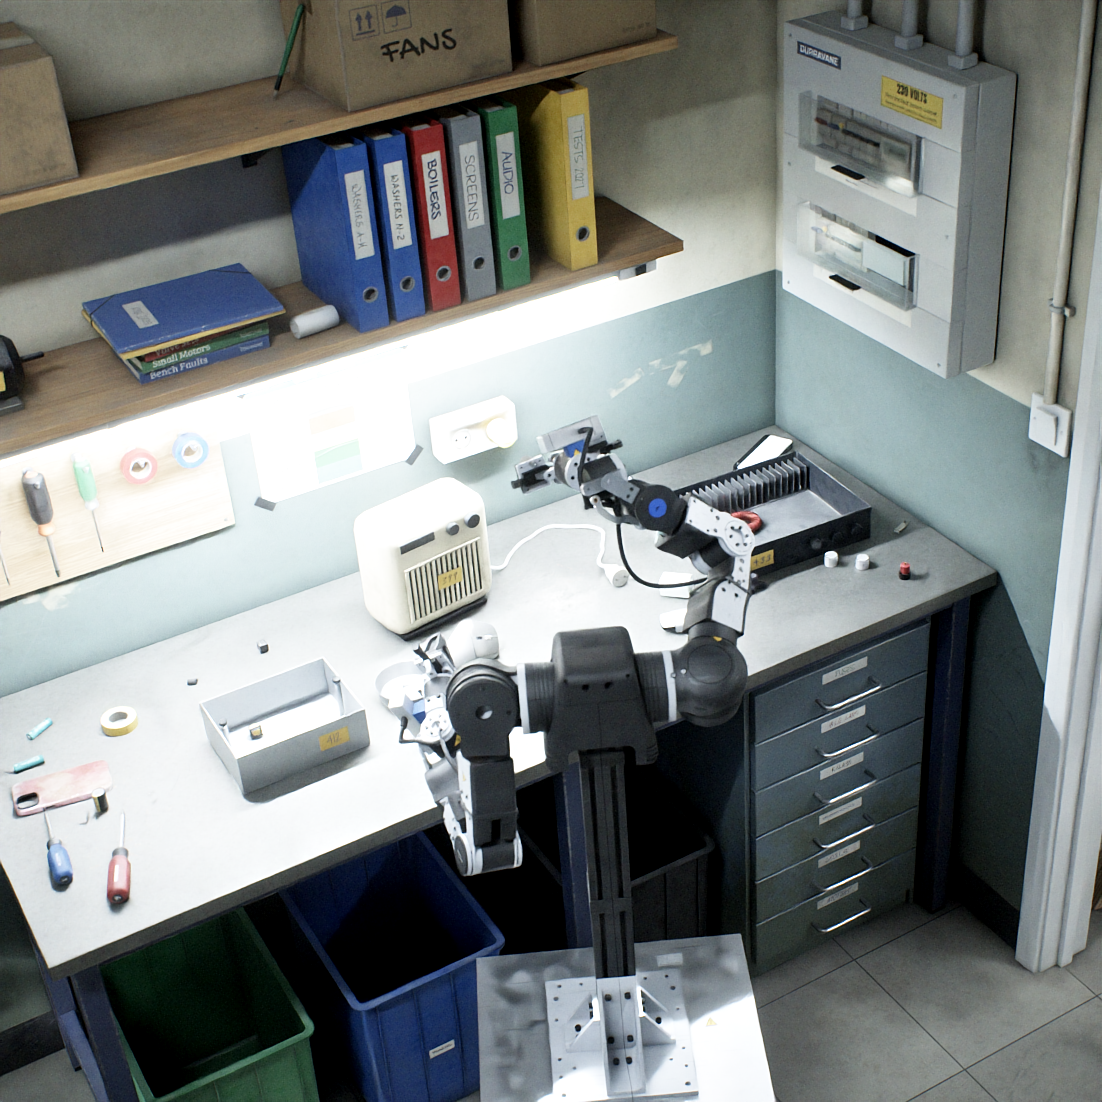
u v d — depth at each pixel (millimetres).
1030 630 3090
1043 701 3125
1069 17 2535
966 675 3310
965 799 3453
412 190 2688
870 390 3281
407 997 3039
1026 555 3031
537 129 2817
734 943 2903
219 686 2973
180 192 2740
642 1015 2681
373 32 2517
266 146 2498
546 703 2321
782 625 3015
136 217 2722
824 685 3118
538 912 3429
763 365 3529
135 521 2953
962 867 3545
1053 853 3250
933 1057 3265
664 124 3141
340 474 3132
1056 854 3251
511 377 3226
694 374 3447
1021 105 2681
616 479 2369
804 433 3534
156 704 2942
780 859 3286
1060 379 2806
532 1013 2803
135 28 2588
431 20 2555
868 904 3459
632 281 3266
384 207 2646
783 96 3219
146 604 3053
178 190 2737
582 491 2367
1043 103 2638
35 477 2775
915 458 3226
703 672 2320
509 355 3201
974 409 3025
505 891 3710
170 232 2762
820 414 3459
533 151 2855
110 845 2650
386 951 3491
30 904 2552
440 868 3272
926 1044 3292
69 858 2631
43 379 2662
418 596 3005
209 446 2958
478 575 3069
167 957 3214
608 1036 2689
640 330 3328
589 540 3285
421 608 3016
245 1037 3401
